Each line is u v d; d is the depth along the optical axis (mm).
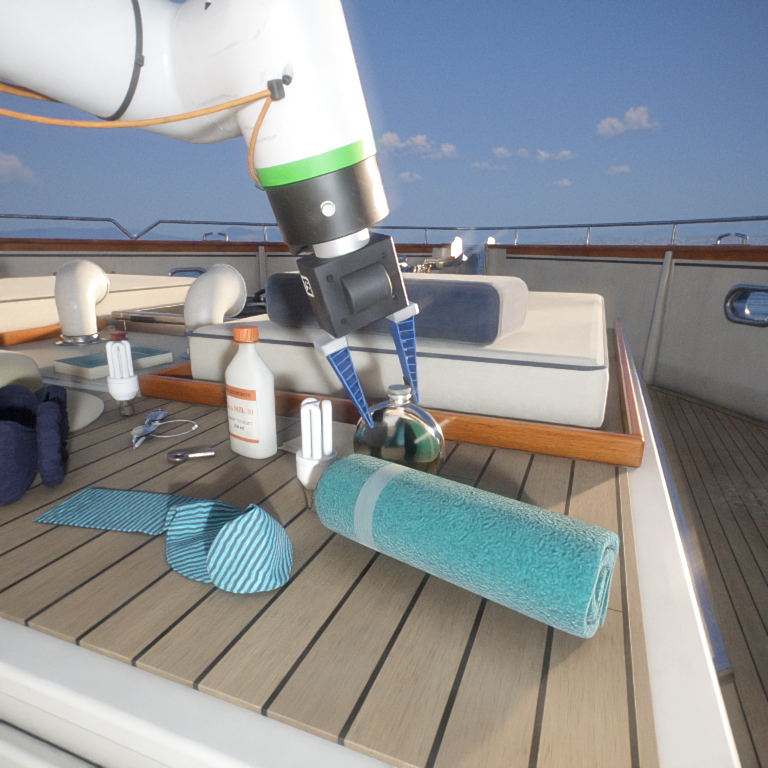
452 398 813
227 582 420
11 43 364
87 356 1172
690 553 644
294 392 918
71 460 679
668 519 558
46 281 1994
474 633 384
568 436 706
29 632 389
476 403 801
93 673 353
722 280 2937
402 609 408
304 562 467
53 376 1094
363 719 314
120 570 454
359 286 471
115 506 558
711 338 3028
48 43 374
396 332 547
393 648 369
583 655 365
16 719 394
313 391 902
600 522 540
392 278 500
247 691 333
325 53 381
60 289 1400
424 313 833
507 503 404
